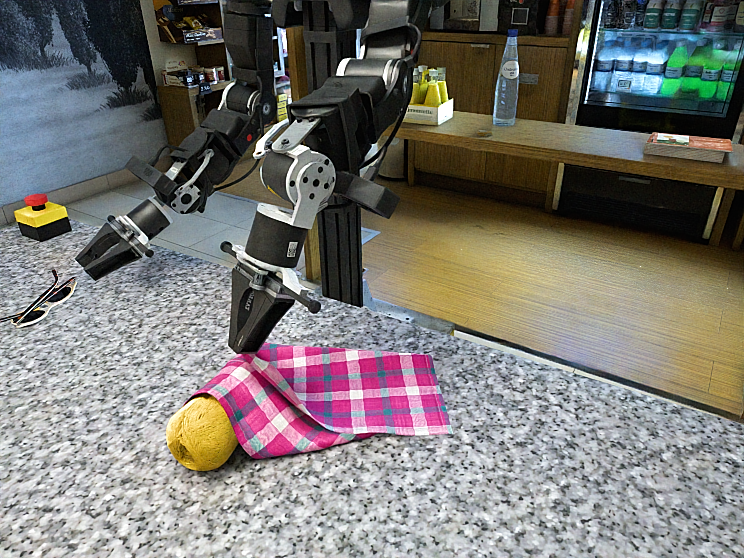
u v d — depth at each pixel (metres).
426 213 3.036
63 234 1.130
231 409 0.579
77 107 3.148
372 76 0.638
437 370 0.728
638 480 0.567
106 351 0.775
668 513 0.532
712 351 1.909
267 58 0.970
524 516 0.531
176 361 0.752
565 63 2.652
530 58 2.727
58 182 3.165
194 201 0.950
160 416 0.659
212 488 0.565
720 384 1.757
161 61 3.519
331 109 0.563
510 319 2.102
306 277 2.400
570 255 2.565
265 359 0.747
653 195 2.648
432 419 0.646
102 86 3.238
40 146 3.033
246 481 0.573
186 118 3.508
